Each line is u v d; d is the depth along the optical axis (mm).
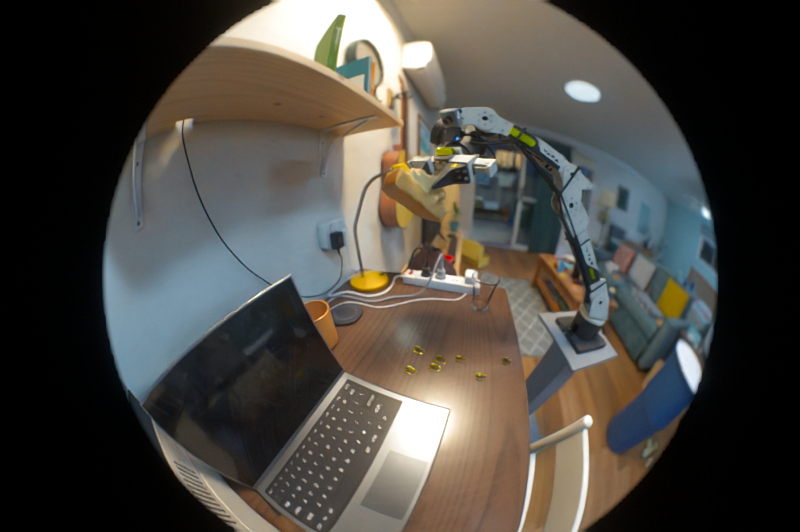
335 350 375
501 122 252
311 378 242
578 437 129
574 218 270
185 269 153
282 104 183
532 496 287
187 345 148
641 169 1071
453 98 1678
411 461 174
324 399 257
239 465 75
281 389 189
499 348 377
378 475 152
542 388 452
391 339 413
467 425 231
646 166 847
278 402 178
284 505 66
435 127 309
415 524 84
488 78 1042
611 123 709
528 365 1055
